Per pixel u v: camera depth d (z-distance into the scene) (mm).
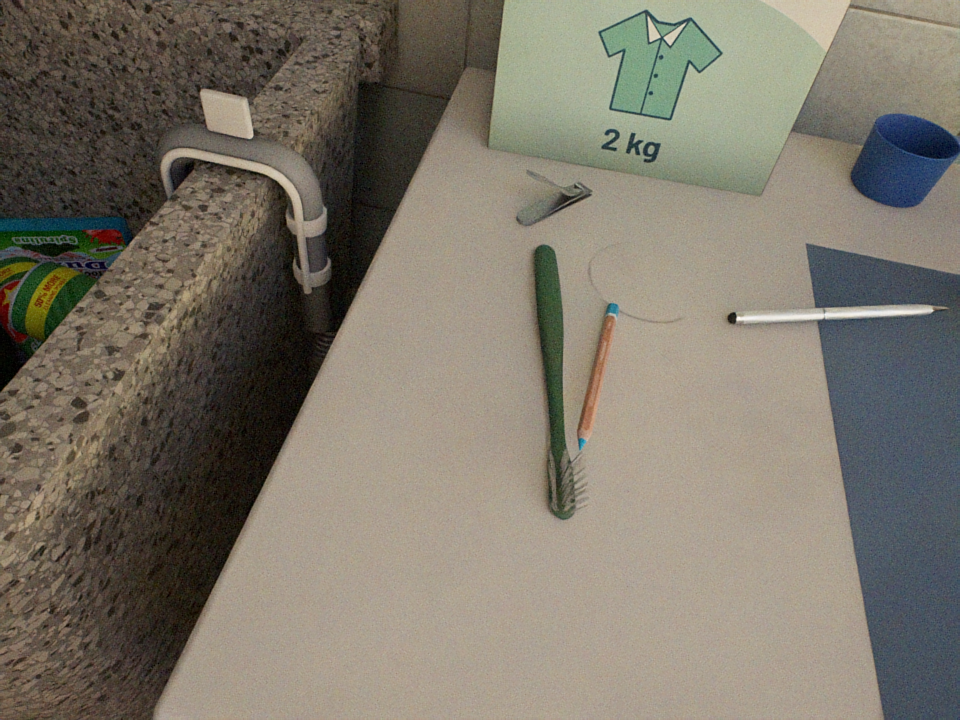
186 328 392
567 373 383
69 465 313
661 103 473
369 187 819
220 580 290
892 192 515
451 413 357
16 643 333
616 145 500
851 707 284
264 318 515
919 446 377
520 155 516
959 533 342
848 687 289
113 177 712
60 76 645
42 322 586
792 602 311
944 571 326
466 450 343
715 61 448
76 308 361
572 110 485
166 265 388
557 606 297
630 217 481
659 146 496
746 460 358
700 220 488
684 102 470
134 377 349
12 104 675
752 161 495
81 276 606
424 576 300
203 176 442
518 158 513
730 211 499
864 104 648
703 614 302
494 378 375
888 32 602
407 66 703
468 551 309
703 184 513
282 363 589
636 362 394
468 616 291
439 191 476
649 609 301
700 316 424
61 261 741
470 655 280
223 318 440
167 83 630
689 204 499
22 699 382
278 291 530
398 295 407
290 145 475
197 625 277
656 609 302
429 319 398
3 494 292
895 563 327
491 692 272
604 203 488
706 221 488
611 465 347
